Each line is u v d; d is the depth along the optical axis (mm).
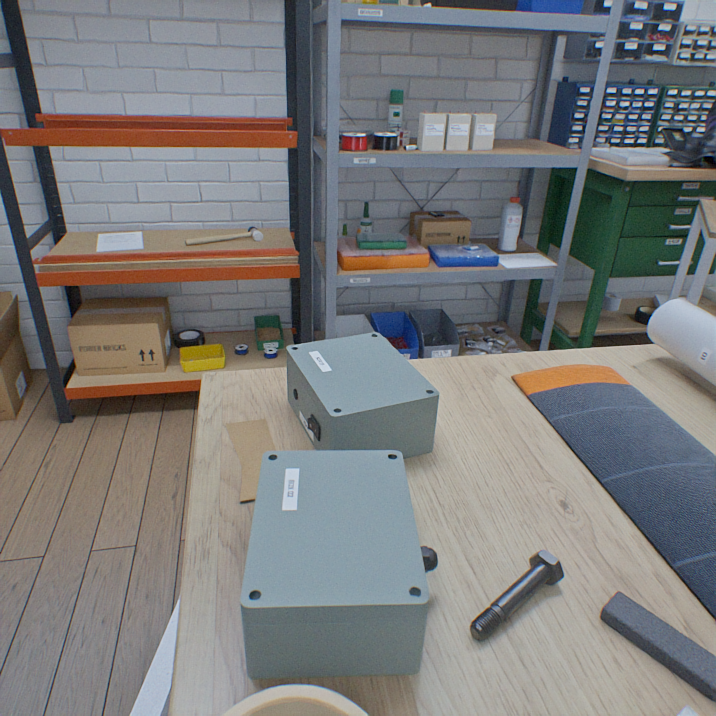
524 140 2193
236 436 517
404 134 1944
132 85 1923
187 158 2064
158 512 1638
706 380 641
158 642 1280
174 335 2260
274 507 354
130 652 1257
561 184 2304
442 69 2087
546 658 336
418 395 478
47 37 1816
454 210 2353
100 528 1576
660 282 2724
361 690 315
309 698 262
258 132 1683
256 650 307
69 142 1601
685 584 387
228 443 508
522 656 336
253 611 292
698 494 448
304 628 300
